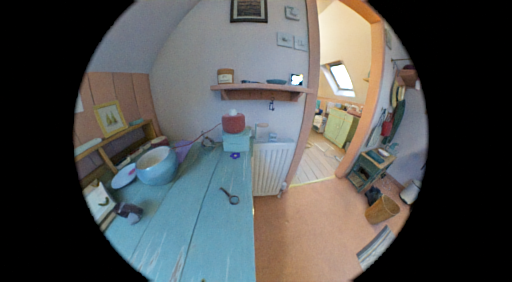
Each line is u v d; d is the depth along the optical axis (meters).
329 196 0.747
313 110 0.509
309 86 0.441
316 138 2.140
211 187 0.210
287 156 0.557
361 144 0.668
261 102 0.502
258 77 0.438
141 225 0.072
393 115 0.455
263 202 0.816
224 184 0.223
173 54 0.331
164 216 0.113
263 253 0.378
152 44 0.224
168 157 0.190
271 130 0.582
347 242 0.265
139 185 0.155
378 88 0.375
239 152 0.361
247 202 0.179
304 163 1.332
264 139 0.558
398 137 0.486
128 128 0.219
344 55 0.842
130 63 0.189
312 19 0.238
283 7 0.226
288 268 0.248
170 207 0.136
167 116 0.509
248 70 0.420
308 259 0.273
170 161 0.192
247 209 0.163
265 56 0.385
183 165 0.274
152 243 0.055
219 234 0.111
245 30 0.311
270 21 0.281
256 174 0.624
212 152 0.356
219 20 0.269
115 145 0.198
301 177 1.084
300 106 0.511
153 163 0.214
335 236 0.359
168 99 0.457
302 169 1.217
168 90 0.431
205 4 0.199
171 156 0.203
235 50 0.366
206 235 0.105
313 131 2.589
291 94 0.463
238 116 0.307
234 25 0.293
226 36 0.323
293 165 0.717
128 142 0.279
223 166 0.287
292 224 0.574
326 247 0.309
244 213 0.155
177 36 0.280
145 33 0.144
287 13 0.235
